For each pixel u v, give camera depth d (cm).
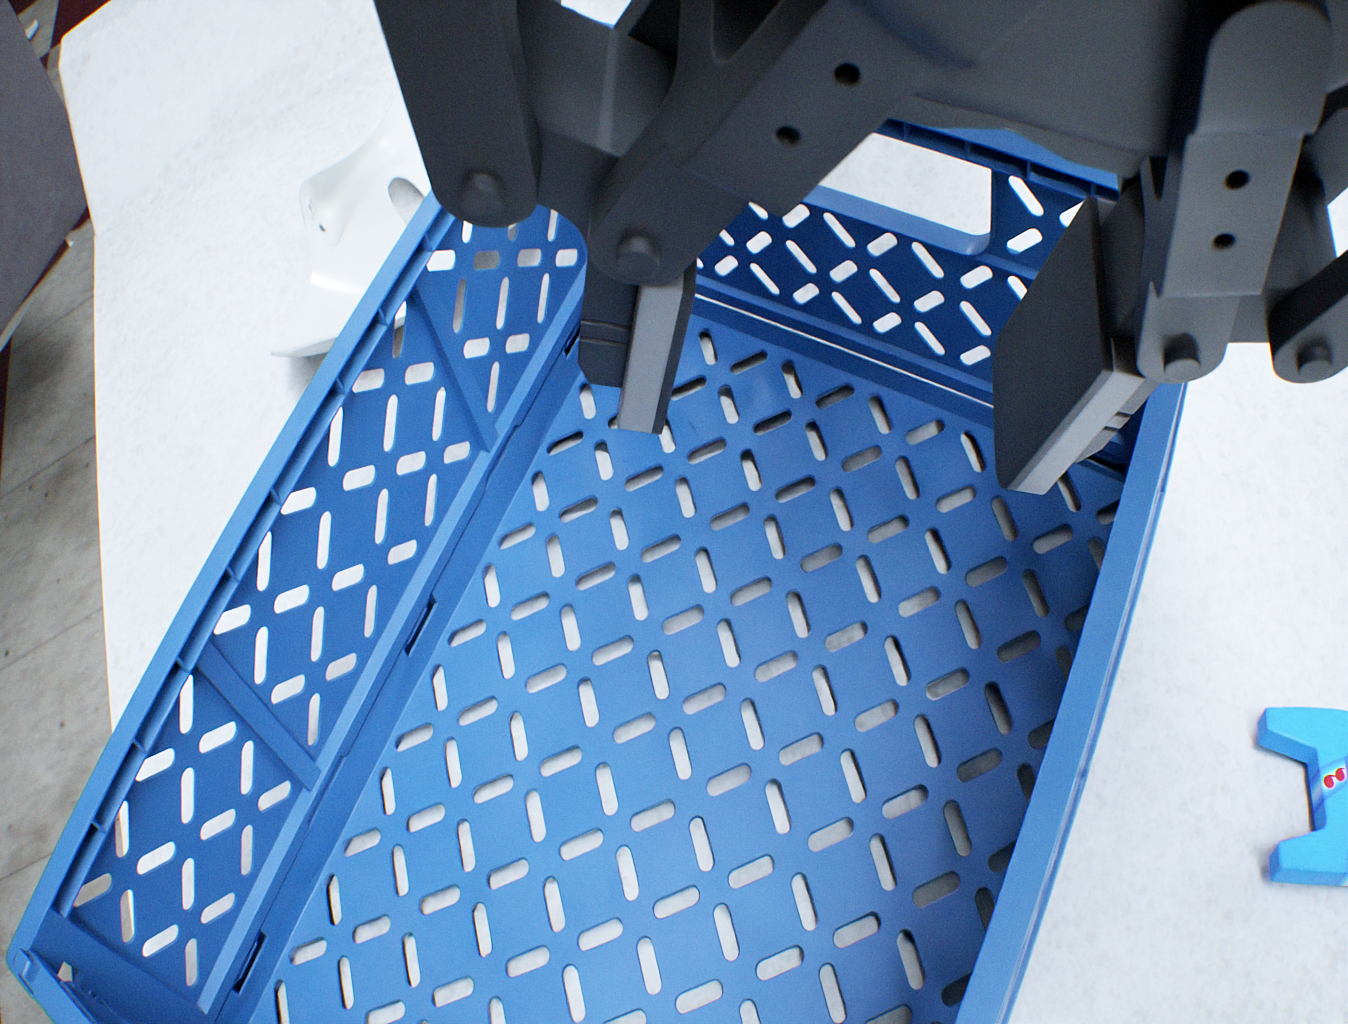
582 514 47.3
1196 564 40.6
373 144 57.5
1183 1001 33.9
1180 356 13.4
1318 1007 32.6
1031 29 9.7
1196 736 37.8
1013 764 38.0
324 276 56.4
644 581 44.3
